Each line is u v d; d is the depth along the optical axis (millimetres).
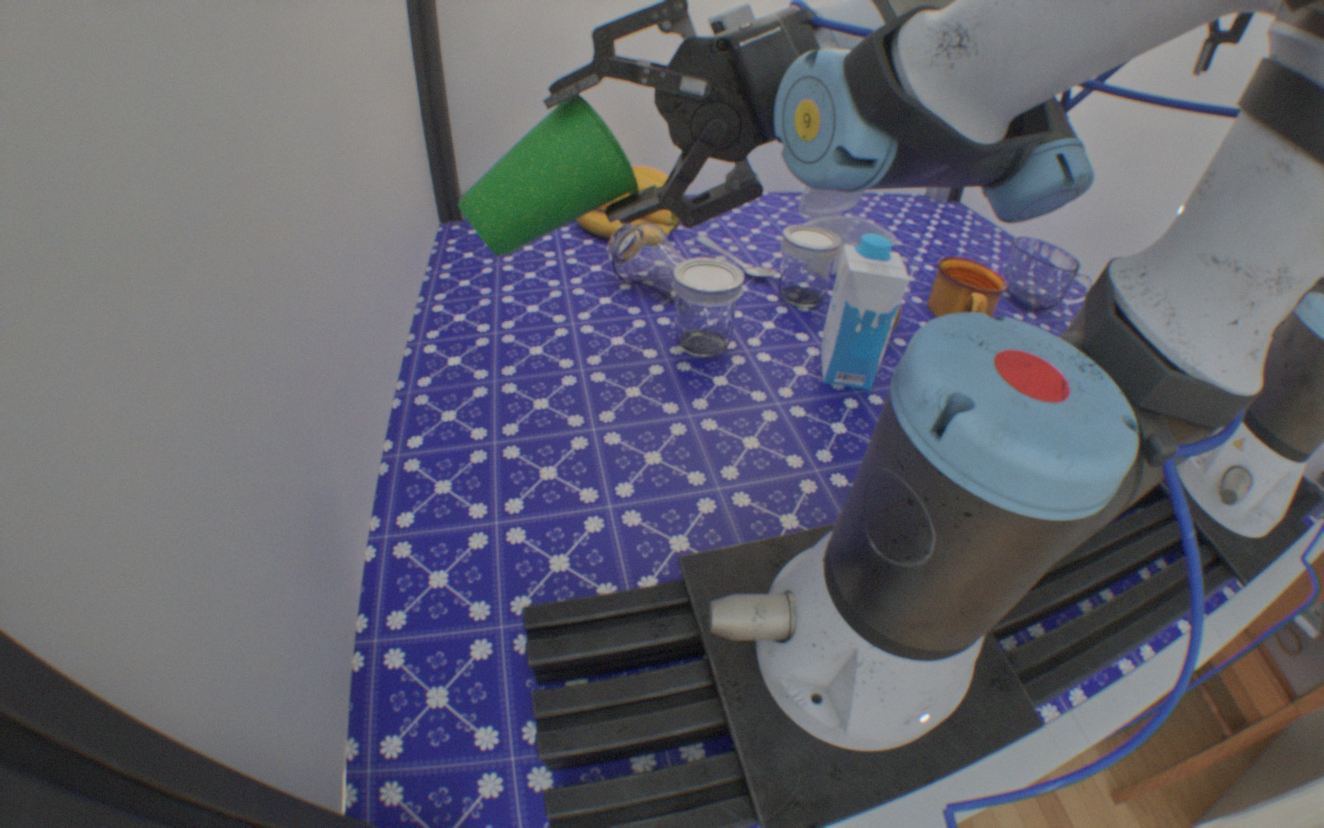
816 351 601
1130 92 196
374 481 431
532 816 253
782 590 279
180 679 151
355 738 275
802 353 597
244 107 240
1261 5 71
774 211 934
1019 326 183
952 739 245
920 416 159
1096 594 352
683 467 464
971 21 141
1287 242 118
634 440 487
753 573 333
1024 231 911
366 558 379
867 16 249
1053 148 219
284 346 293
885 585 193
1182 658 303
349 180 427
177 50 172
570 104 315
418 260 693
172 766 99
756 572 333
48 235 112
